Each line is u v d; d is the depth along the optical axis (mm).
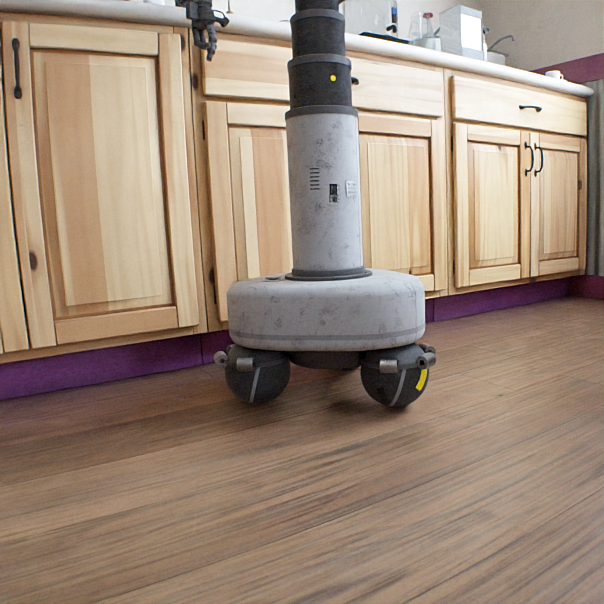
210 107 1274
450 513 676
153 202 1232
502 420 978
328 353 1060
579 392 1102
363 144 1543
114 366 1318
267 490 757
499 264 1941
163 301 1283
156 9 1151
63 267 1139
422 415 1025
